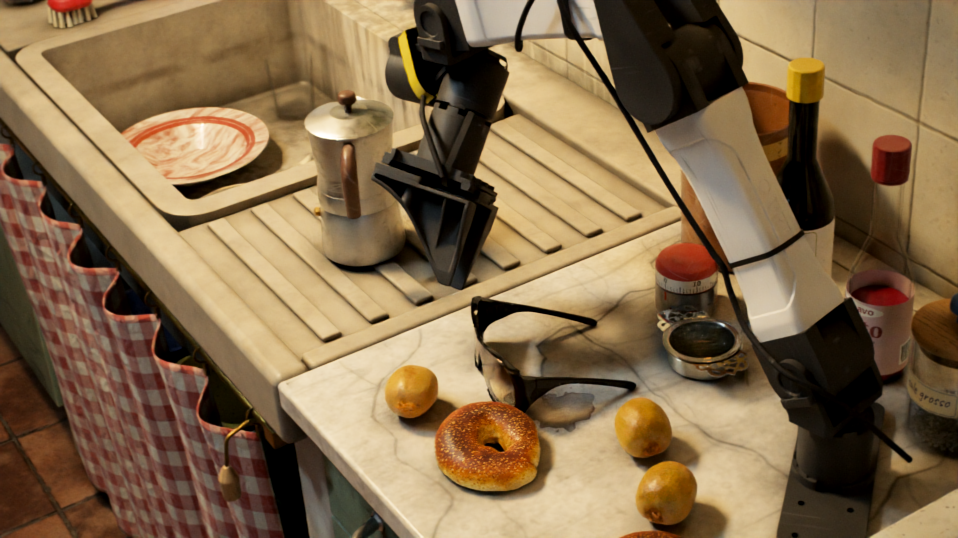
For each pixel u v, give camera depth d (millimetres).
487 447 1360
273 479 2325
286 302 1634
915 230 1561
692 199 1597
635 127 1287
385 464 1389
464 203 1404
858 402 1295
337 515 1595
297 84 2458
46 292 2326
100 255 2607
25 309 2760
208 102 2389
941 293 1559
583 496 1337
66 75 2244
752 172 1247
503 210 1765
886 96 1532
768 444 1380
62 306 2319
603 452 1385
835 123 1610
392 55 1496
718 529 1292
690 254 1535
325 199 1654
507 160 1876
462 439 1366
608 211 1761
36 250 2276
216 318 1613
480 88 1431
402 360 1521
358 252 1670
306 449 1645
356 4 2279
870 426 1274
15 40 2243
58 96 2076
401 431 1427
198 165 2242
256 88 2424
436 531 1311
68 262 2135
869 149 1579
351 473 1399
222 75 2382
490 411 1397
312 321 1599
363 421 1443
